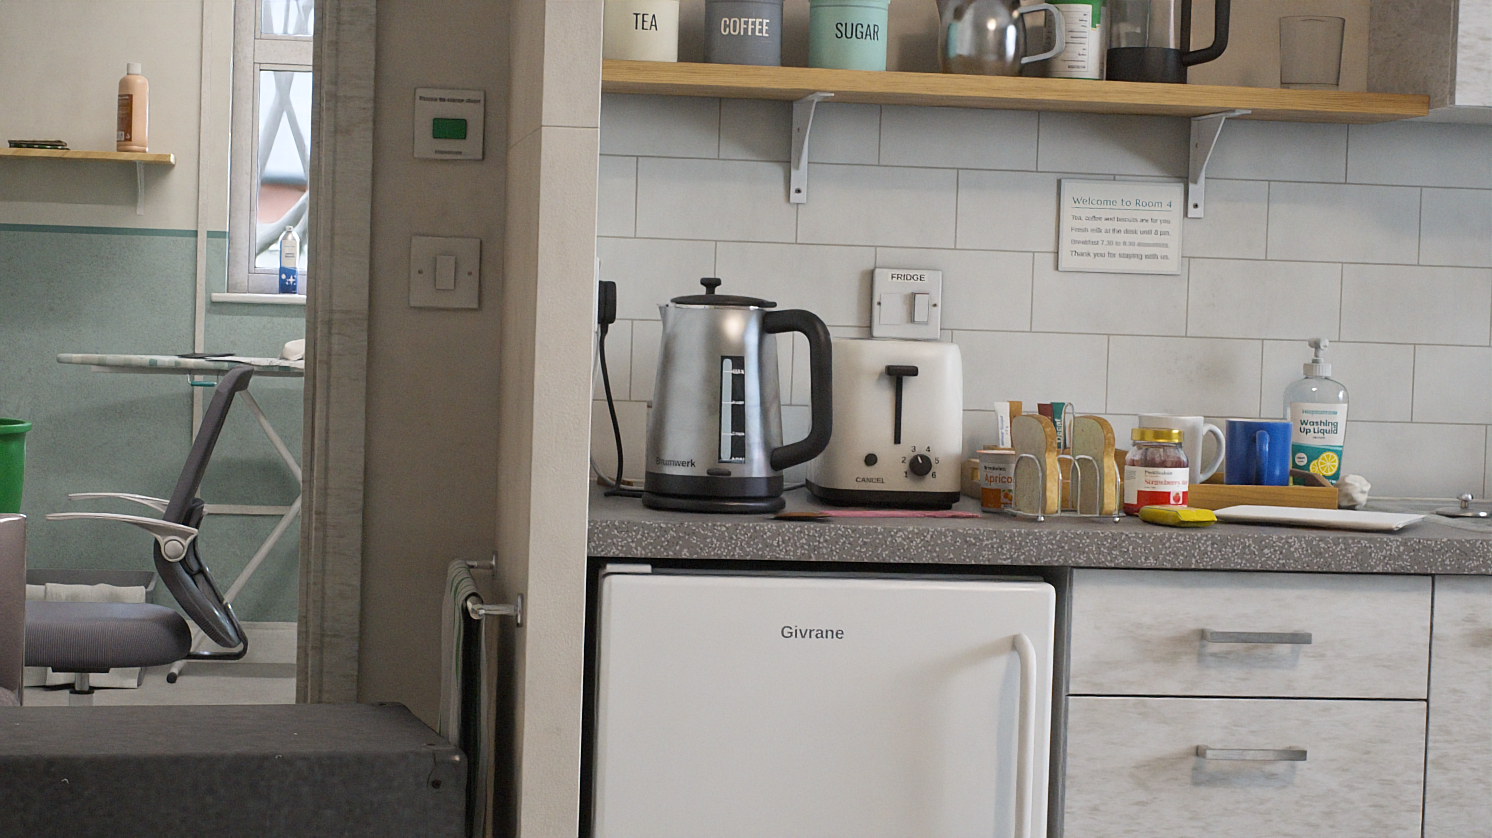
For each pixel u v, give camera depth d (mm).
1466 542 3191
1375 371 3784
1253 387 3763
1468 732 3227
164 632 5798
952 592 3122
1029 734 3091
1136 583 3169
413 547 3637
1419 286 3786
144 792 2961
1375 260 3777
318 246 3604
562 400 3037
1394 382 3788
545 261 3028
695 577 3092
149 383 8678
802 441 3205
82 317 8643
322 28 3640
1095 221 3721
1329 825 3211
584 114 3026
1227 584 3183
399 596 3638
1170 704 3181
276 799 3000
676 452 3200
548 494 3040
